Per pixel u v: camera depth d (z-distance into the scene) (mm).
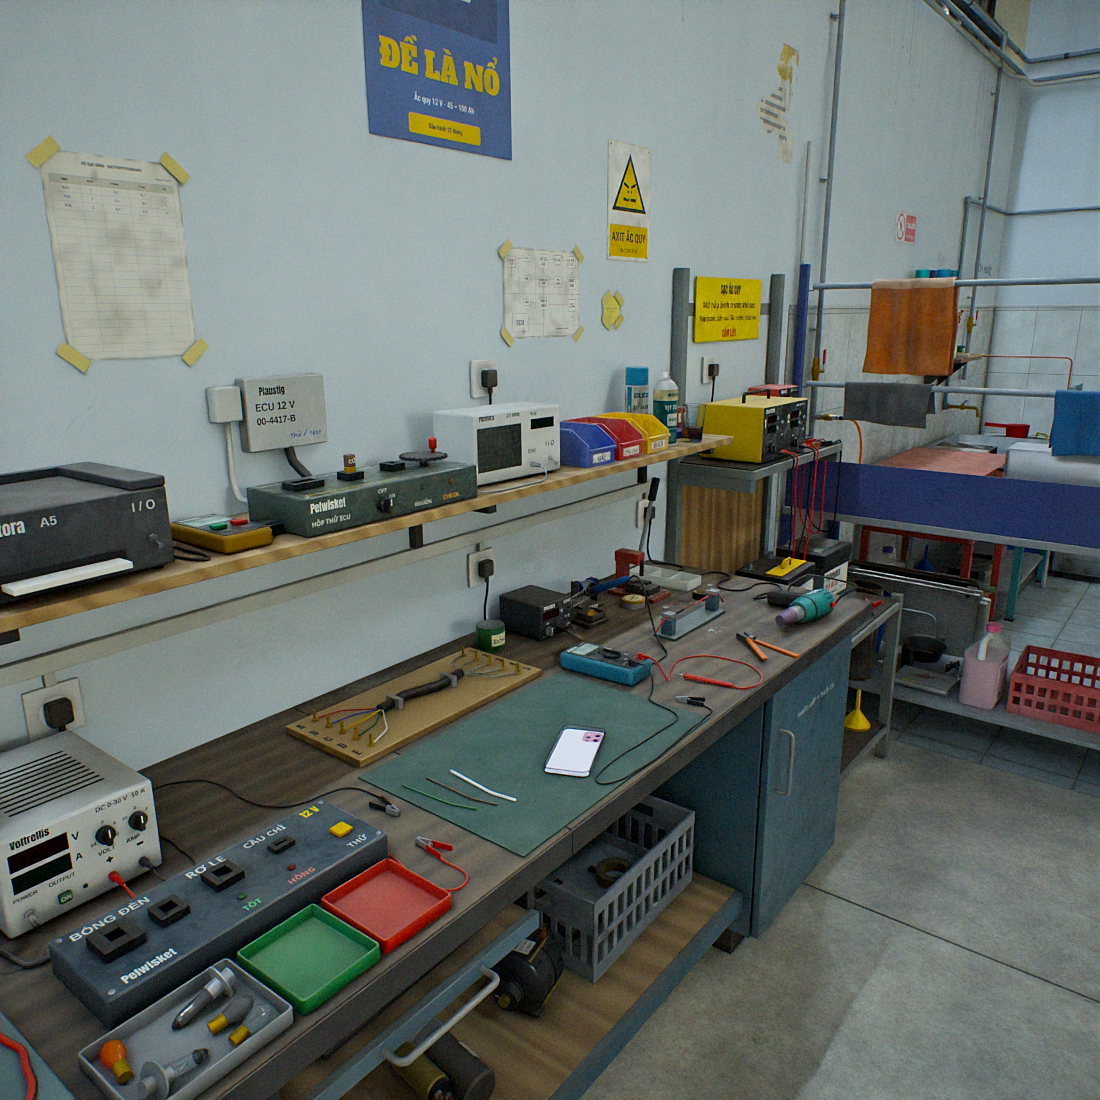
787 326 3294
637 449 2155
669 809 2187
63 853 1120
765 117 2896
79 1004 995
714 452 2741
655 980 1880
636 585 2376
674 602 2346
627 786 1443
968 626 3735
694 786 2185
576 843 1338
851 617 2229
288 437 1597
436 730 1639
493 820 1342
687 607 2152
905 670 3515
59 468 1285
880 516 3251
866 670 3471
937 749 3315
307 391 1614
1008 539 2995
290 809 1382
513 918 1316
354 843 1216
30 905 1097
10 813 1119
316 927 1112
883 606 3030
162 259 1397
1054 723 3123
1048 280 2815
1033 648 3416
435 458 1649
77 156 1276
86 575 1111
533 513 2252
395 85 1699
